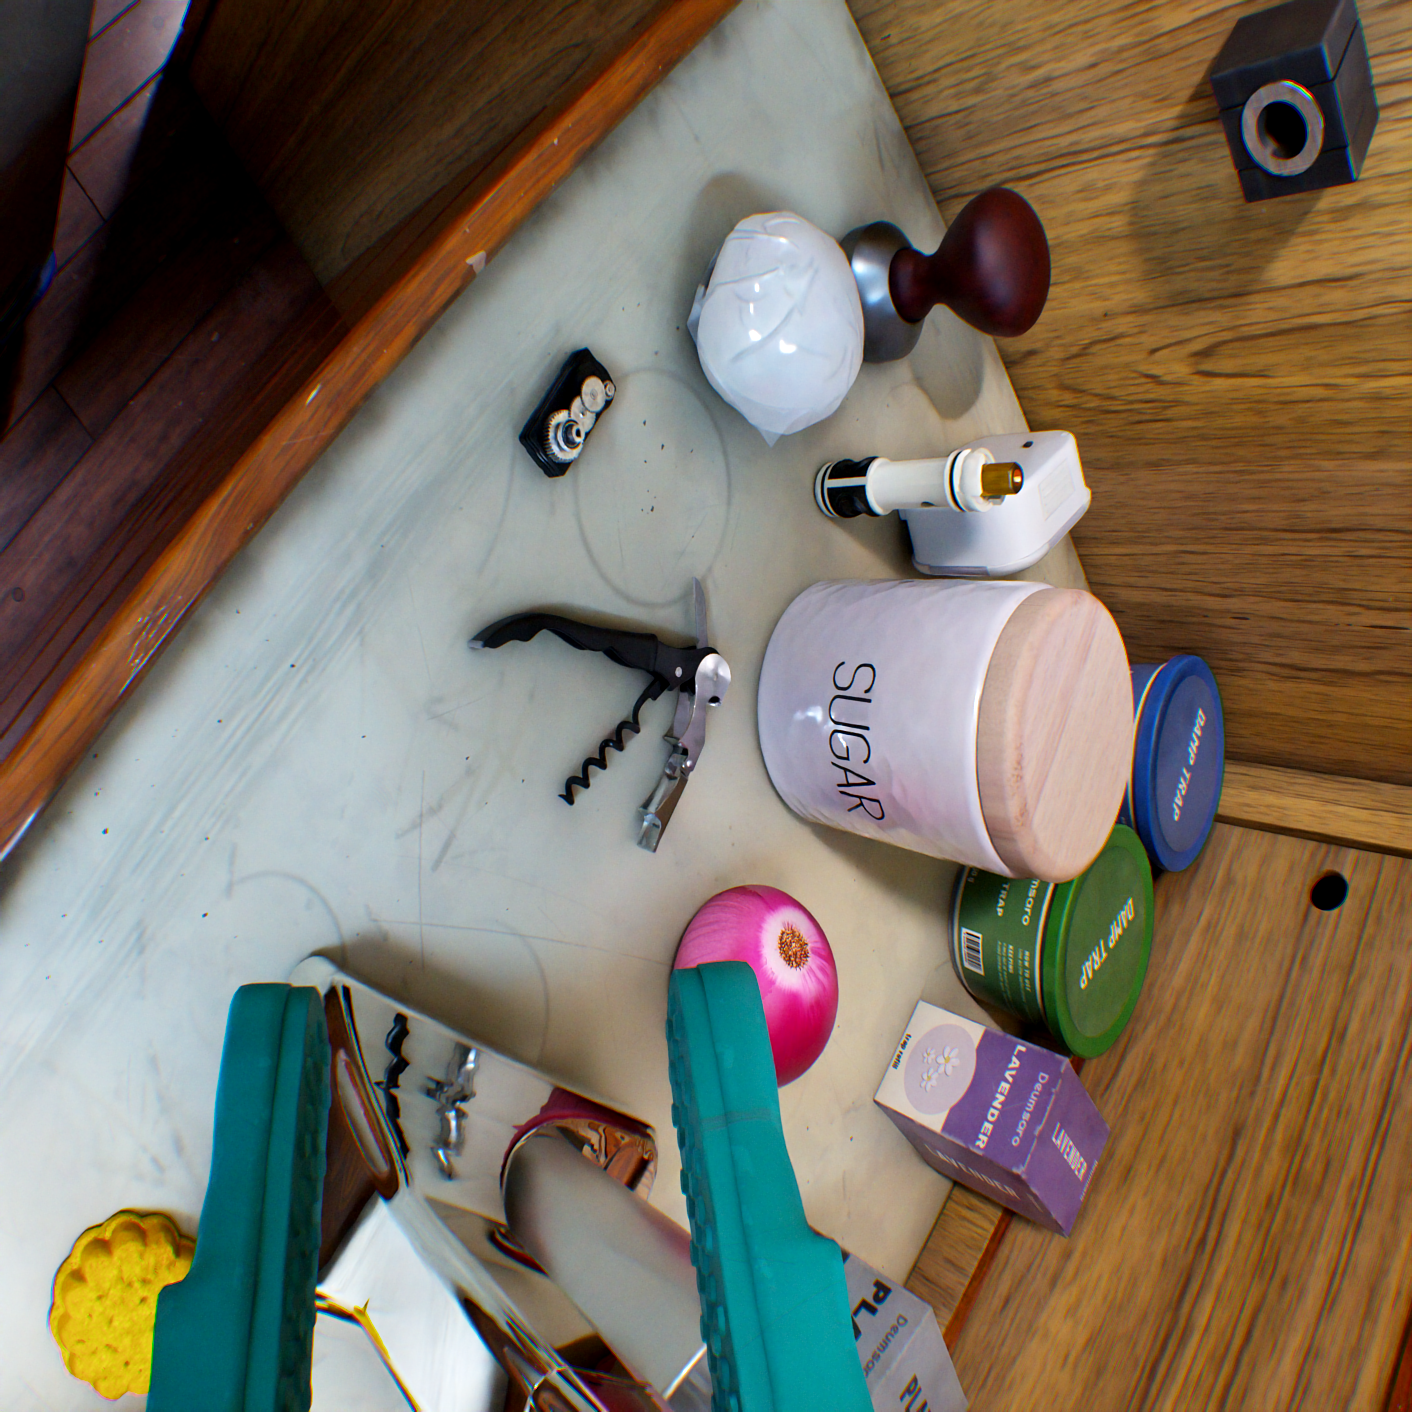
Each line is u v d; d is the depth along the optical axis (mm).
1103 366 559
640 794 462
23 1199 311
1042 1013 549
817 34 500
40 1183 314
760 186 483
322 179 1008
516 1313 254
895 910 571
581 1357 248
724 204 471
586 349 417
